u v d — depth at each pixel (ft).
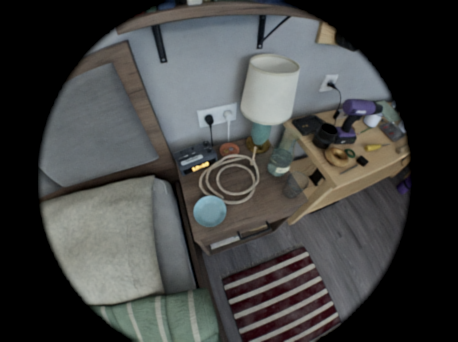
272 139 3.135
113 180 2.403
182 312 1.247
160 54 1.420
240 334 2.625
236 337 2.609
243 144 2.571
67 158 1.679
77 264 1.318
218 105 2.142
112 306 1.249
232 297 2.983
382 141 2.442
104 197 1.759
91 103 1.341
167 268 1.700
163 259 1.746
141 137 1.900
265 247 3.504
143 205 1.795
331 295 2.917
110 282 1.290
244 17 1.369
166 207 2.132
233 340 2.580
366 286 2.913
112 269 1.317
